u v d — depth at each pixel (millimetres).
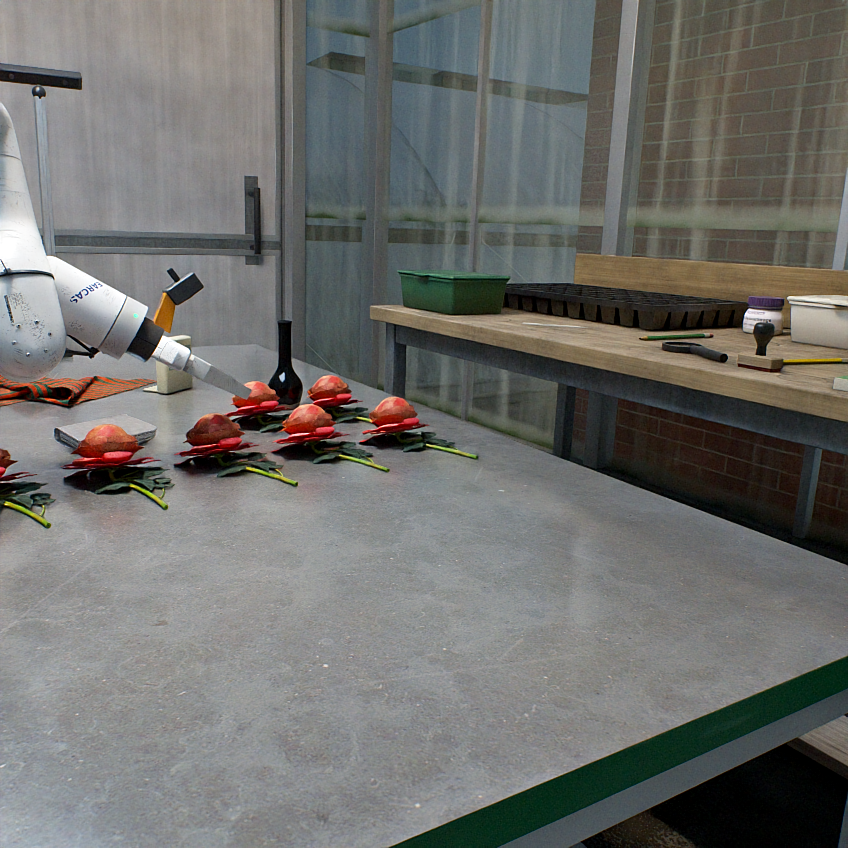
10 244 895
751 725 585
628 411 3619
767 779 1640
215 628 642
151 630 635
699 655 629
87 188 2526
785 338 1462
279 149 2837
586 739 519
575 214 6198
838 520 2865
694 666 613
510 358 1455
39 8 2355
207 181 2725
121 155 2560
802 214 2863
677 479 3432
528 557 806
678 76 3229
